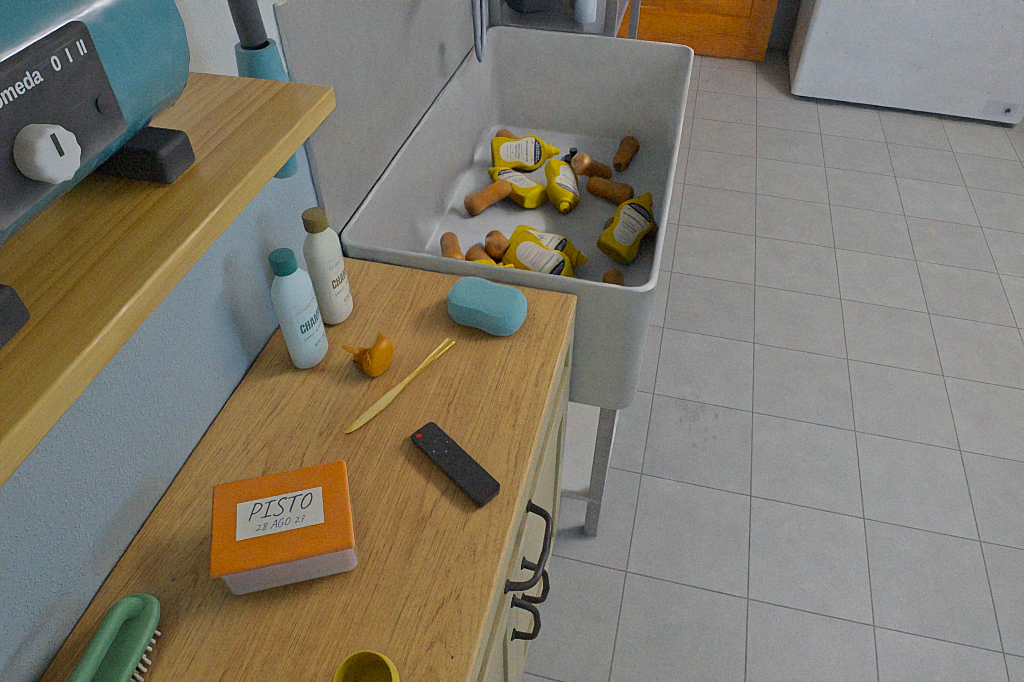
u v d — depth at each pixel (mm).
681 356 2267
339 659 770
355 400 1032
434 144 1673
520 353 1098
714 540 1807
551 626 1652
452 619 802
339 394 1040
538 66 2013
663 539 1810
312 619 801
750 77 3696
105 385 788
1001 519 1837
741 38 3751
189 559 853
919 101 3331
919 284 2514
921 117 3399
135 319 452
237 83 663
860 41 3215
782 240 2697
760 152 3156
